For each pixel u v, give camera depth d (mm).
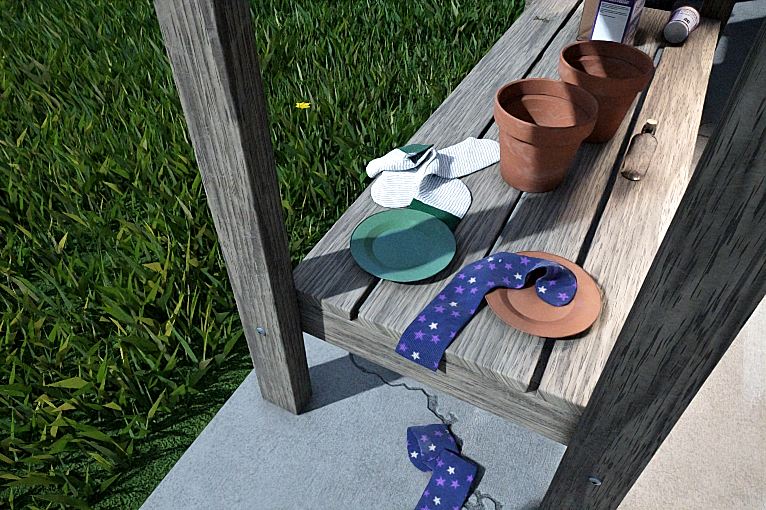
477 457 840
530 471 825
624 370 493
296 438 861
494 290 731
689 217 376
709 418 889
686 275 405
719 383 936
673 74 1204
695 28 1332
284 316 737
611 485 610
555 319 706
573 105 888
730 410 900
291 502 791
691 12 1299
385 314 717
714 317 416
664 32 1314
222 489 804
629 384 501
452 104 1106
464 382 699
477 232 831
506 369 657
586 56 1015
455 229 836
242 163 559
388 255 788
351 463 833
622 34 1069
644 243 816
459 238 822
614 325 705
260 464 831
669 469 828
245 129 539
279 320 728
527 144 826
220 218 639
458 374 694
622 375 498
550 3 1499
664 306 431
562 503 680
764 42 297
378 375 944
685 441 861
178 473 820
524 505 790
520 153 846
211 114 535
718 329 421
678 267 404
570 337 691
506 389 668
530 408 669
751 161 336
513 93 896
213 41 476
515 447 852
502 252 776
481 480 815
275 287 690
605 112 949
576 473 626
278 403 892
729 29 2003
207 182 607
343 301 732
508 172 895
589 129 814
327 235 825
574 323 692
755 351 984
